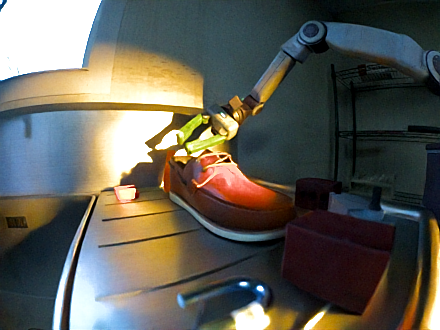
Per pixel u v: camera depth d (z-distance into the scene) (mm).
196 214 267
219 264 160
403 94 901
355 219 122
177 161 409
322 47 325
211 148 614
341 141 1296
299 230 119
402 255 124
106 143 436
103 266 138
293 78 902
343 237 98
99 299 95
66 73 374
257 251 179
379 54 224
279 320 91
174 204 351
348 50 271
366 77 987
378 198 139
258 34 746
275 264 156
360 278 82
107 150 440
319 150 1095
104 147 434
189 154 404
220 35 640
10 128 265
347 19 1128
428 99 709
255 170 797
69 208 360
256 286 116
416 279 73
